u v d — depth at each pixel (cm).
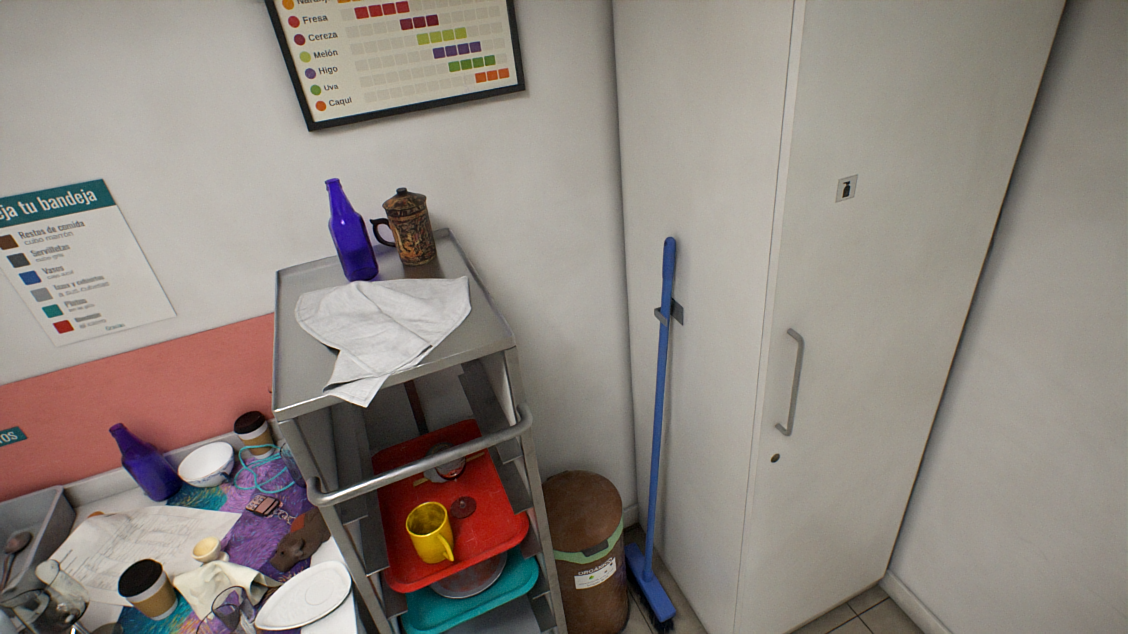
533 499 112.4
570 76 132.0
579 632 176.6
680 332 141.1
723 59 97.3
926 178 105.0
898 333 124.4
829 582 169.8
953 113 100.1
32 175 101.7
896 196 104.0
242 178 114.9
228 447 134.3
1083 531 124.7
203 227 116.1
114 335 118.6
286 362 95.0
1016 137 110.1
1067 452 123.1
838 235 102.5
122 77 100.5
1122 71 96.8
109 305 115.5
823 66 84.5
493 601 124.7
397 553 122.4
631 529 216.9
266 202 118.6
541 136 135.7
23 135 98.8
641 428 186.6
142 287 116.4
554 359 168.0
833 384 123.3
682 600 192.6
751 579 149.0
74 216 106.6
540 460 184.7
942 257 118.2
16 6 91.4
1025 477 133.6
